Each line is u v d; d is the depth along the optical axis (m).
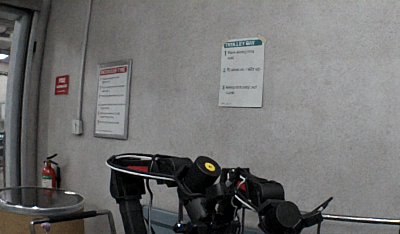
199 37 1.582
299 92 1.279
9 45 6.244
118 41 1.932
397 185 1.022
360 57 1.139
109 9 2.018
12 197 1.539
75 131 2.077
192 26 1.611
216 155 1.484
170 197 1.621
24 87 2.321
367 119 1.113
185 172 0.756
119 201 0.949
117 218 1.845
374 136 1.092
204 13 1.574
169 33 1.696
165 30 1.714
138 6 1.855
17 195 1.602
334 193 1.164
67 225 1.524
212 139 1.502
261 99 1.369
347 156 1.148
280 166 1.305
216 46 1.522
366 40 1.125
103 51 2.012
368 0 1.120
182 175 0.743
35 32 2.364
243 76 1.427
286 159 1.292
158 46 1.734
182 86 1.621
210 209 0.688
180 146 1.604
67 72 2.251
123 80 1.867
